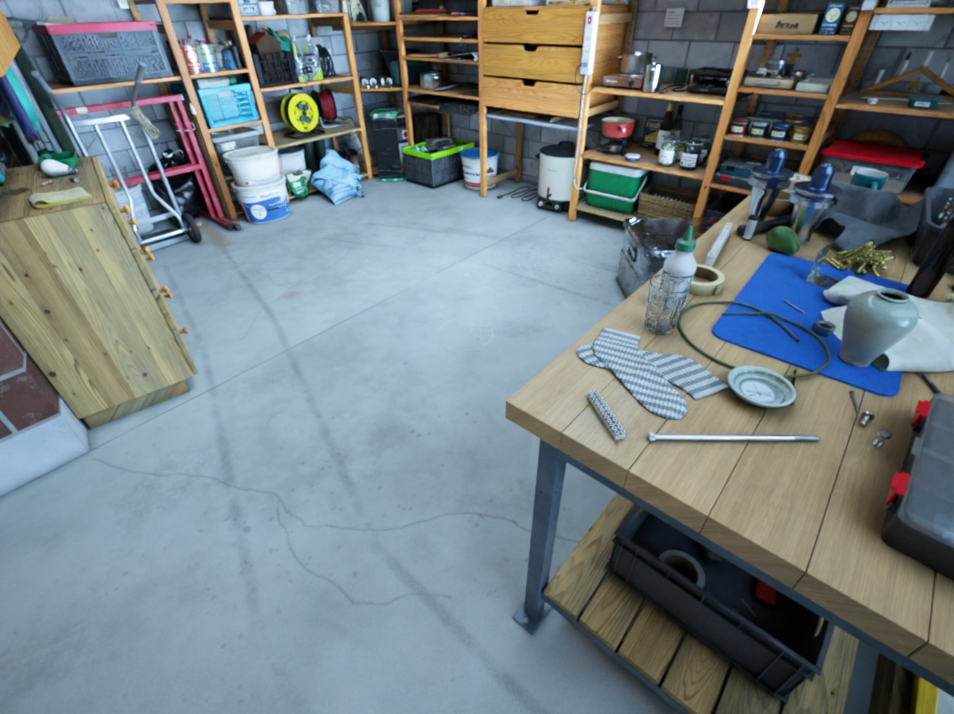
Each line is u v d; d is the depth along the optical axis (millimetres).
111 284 1595
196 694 1093
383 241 3141
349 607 1243
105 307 1617
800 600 607
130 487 1568
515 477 1571
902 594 494
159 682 1114
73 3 2810
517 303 2468
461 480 1565
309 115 3744
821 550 535
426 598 1258
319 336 2259
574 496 1506
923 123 2325
